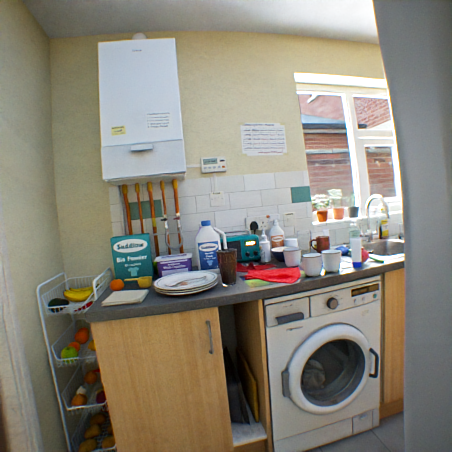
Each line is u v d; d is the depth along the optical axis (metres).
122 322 0.945
